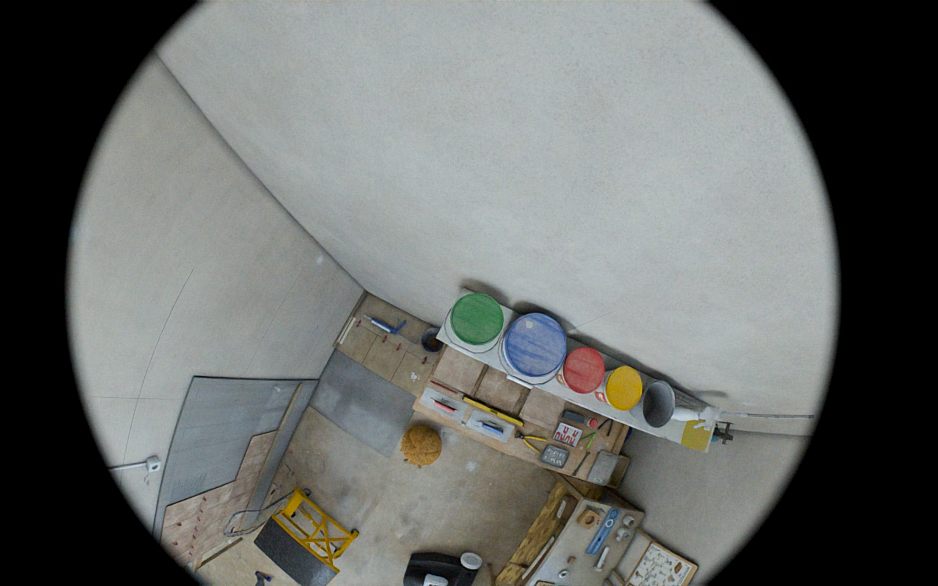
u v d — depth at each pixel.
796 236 0.125
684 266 0.288
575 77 0.169
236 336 1.078
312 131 0.423
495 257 0.586
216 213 0.741
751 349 0.311
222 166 0.673
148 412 0.582
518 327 0.687
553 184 0.311
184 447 0.781
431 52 0.203
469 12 0.148
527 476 1.857
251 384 1.269
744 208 0.160
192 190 0.598
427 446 1.719
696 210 0.208
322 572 1.045
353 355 2.244
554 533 1.458
